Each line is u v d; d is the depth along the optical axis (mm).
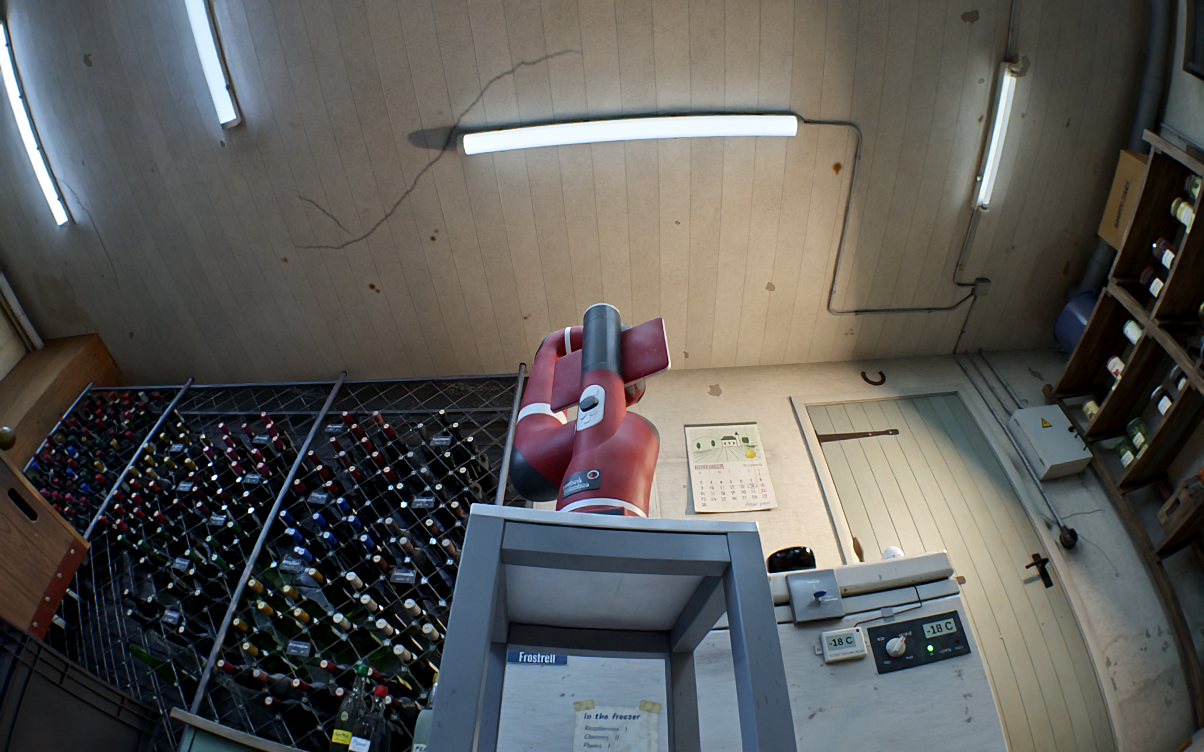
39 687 560
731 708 780
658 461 2093
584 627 724
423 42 1615
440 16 1556
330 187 1975
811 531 1743
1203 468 996
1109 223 1513
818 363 2448
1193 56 948
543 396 1106
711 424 2211
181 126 1769
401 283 2269
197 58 1589
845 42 1526
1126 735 776
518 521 536
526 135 1767
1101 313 1617
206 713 1269
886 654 795
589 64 1660
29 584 962
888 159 1785
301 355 2573
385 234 2113
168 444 1982
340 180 1956
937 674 739
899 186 1851
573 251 2139
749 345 2410
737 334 2372
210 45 1518
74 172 1857
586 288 2252
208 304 2377
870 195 1891
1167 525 1137
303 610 1316
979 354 2349
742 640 443
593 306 1097
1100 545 1377
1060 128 1563
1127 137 1494
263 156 1879
